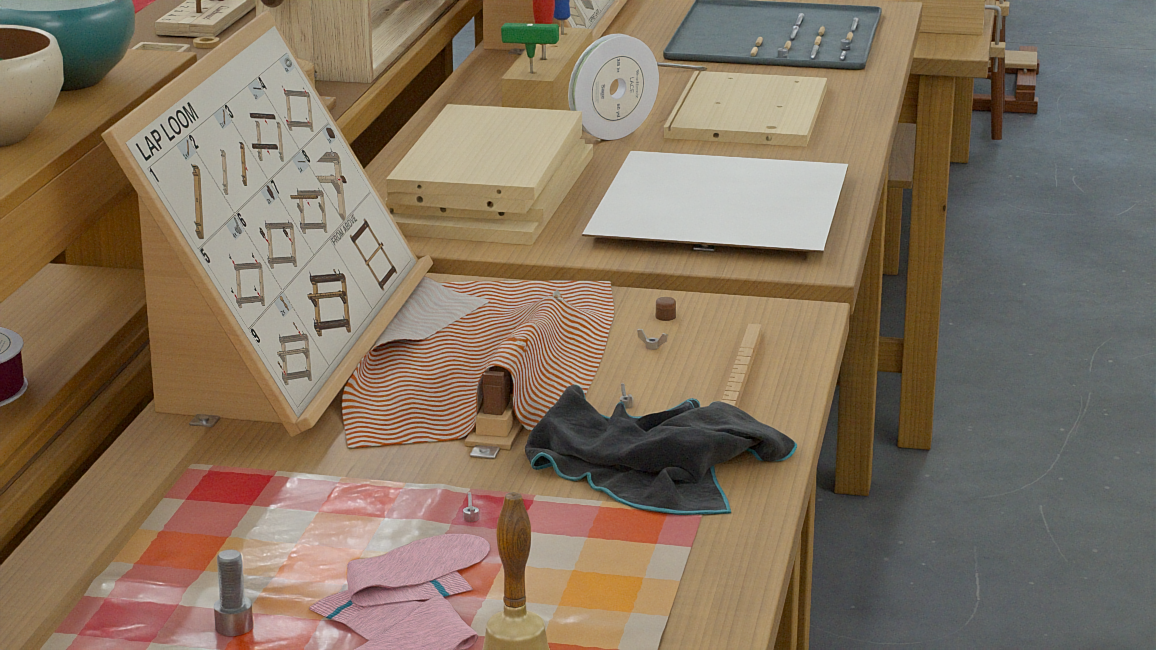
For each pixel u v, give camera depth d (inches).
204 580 73.34
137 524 77.18
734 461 81.73
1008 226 204.83
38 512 86.64
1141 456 160.11
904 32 137.36
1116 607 140.05
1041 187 215.00
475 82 127.32
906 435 161.01
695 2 142.53
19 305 92.75
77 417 85.36
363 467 81.30
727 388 86.43
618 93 117.00
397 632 69.81
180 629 70.50
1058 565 145.12
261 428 84.40
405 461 81.76
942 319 184.08
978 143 227.78
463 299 96.27
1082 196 212.56
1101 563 145.36
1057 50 260.47
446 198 103.51
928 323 157.50
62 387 85.07
